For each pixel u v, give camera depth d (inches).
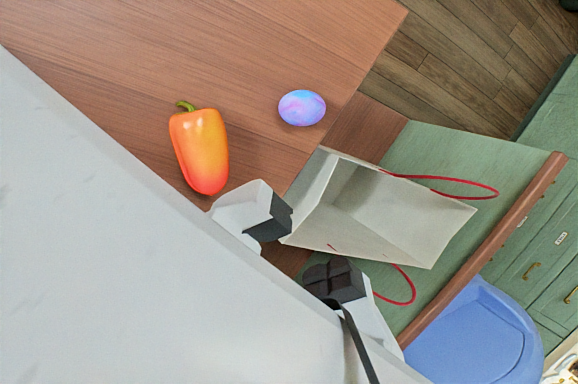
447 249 21.62
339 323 2.45
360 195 27.15
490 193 20.60
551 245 52.45
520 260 55.44
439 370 25.89
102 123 9.78
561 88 59.14
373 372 2.02
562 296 48.30
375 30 11.14
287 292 2.12
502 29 54.44
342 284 4.26
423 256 20.92
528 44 58.00
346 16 10.58
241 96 10.83
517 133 67.15
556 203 53.89
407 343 21.34
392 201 24.26
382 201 24.97
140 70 9.42
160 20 8.92
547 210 54.73
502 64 58.19
